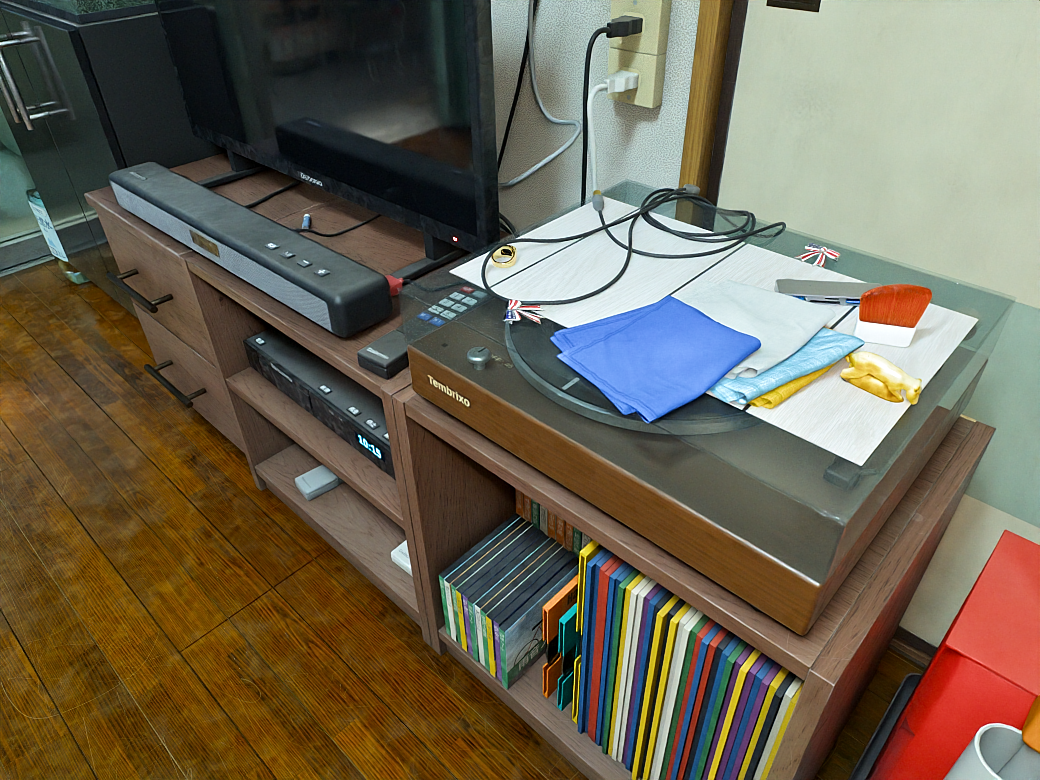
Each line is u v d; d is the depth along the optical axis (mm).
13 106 1395
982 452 687
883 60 711
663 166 919
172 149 1306
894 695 964
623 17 823
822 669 500
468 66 755
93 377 1574
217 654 1030
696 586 557
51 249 1882
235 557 1170
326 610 1086
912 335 559
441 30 757
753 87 812
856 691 772
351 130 947
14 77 1433
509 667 890
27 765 911
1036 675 633
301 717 954
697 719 683
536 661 947
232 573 1144
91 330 1727
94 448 1388
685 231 741
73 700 979
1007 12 628
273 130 1081
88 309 1806
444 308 855
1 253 1957
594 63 920
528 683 923
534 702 902
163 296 1144
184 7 1092
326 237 1060
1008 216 697
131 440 1407
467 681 991
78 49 1142
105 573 1149
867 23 706
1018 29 628
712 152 882
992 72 654
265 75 1027
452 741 925
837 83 749
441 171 862
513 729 936
